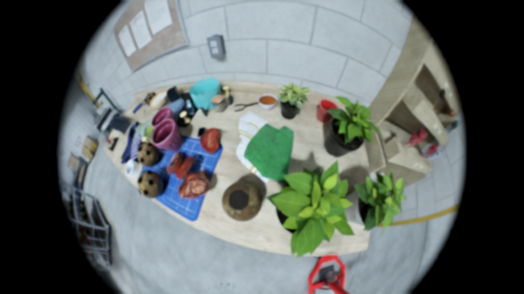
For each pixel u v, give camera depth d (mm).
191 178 380
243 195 296
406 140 417
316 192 188
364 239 292
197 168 461
